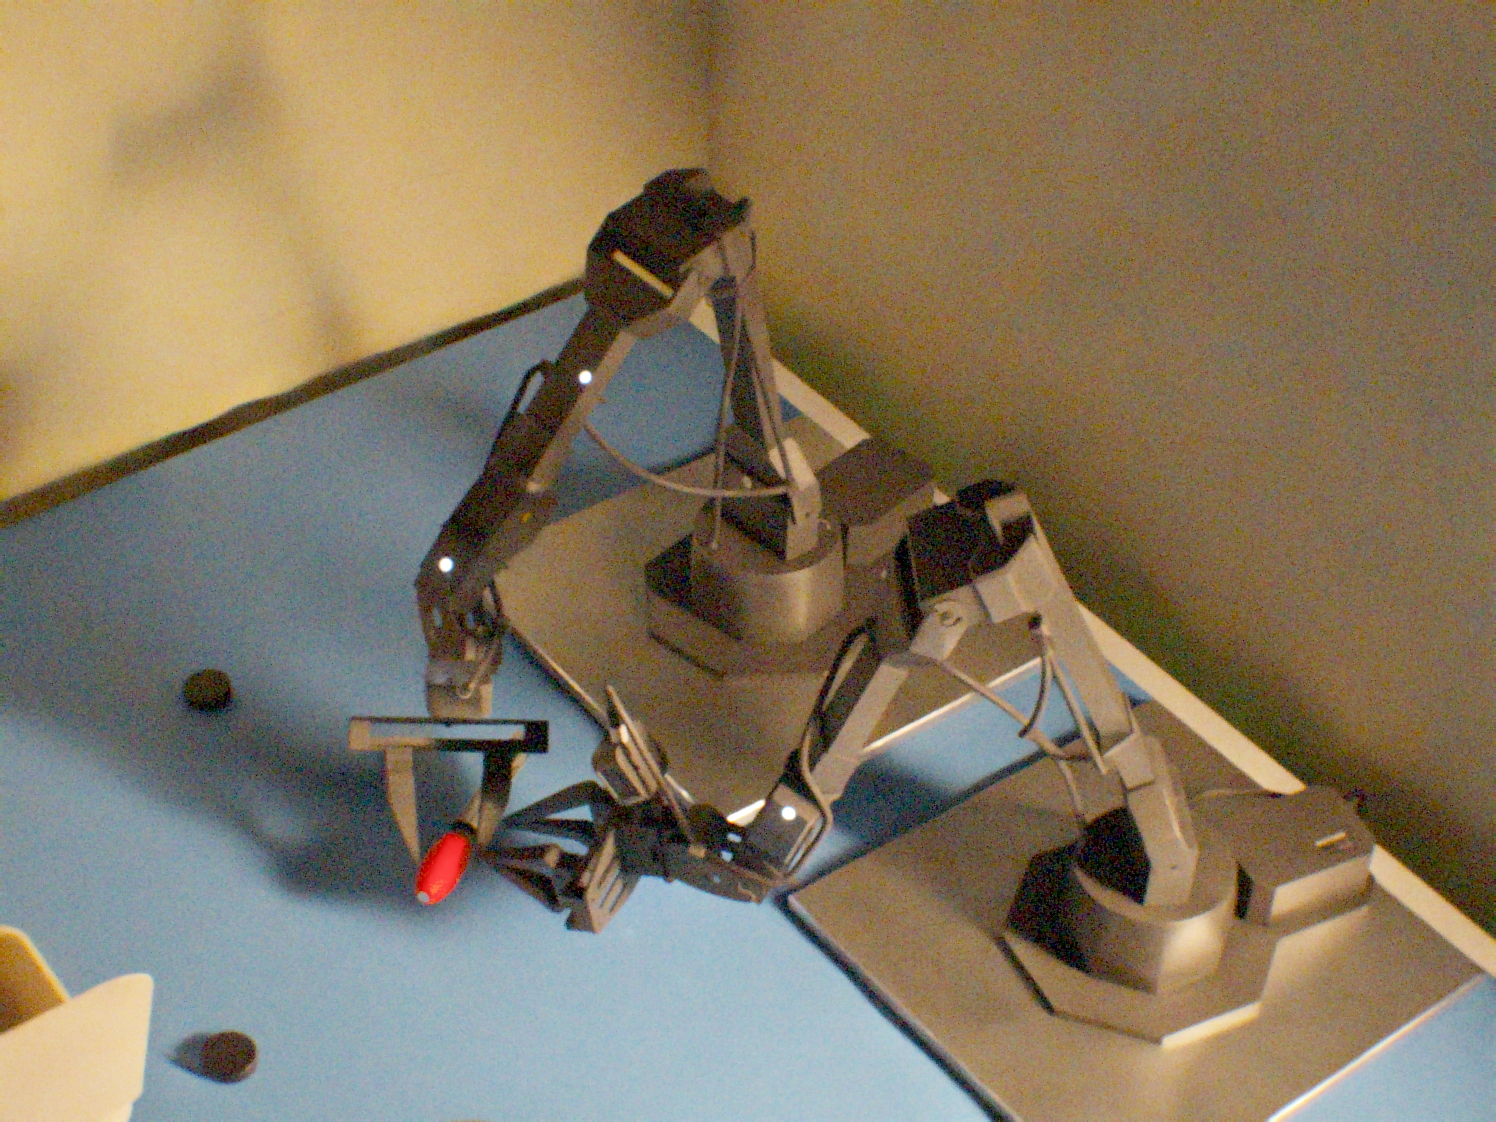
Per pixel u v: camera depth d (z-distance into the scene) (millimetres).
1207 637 2363
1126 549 2418
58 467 2500
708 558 2264
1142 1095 1937
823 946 2062
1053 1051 1968
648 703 2241
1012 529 1798
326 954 2038
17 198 2306
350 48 2436
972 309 2484
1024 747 2235
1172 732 2232
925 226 2498
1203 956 1996
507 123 2599
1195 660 2390
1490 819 2124
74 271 2388
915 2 2378
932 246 2500
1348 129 1976
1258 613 2288
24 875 2085
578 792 2041
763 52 2619
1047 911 2063
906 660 1812
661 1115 1932
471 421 2549
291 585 2363
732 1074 1963
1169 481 2327
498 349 2638
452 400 2574
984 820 2149
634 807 1962
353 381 2666
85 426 2493
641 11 2619
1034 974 2014
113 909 2063
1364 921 2073
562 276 2756
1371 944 2054
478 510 2042
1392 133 1938
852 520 2344
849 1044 1988
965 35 2335
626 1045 1981
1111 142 2221
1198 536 2321
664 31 2651
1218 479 2268
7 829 2123
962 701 2257
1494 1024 2012
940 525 1809
